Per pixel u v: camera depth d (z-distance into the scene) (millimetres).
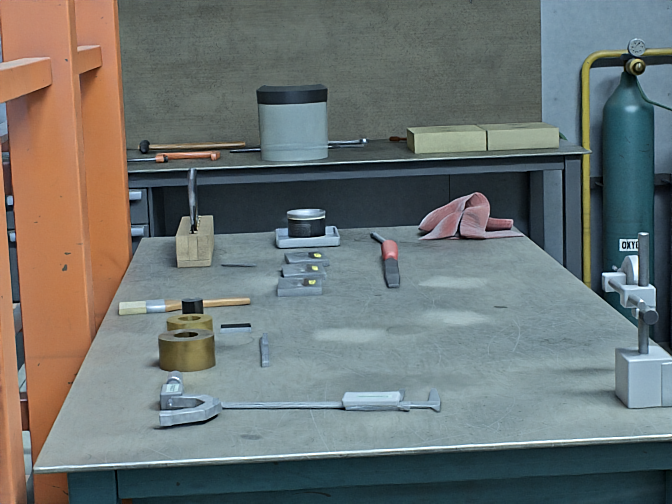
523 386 1705
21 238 2138
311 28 5032
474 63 5084
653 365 1590
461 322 2058
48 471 1467
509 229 2852
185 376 1810
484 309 2139
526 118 5127
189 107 5052
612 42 5139
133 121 5049
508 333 1979
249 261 2619
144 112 5046
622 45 5143
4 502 1470
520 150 4569
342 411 1628
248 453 1487
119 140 2829
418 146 4579
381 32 5048
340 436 1534
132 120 5048
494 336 1965
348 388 1725
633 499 1595
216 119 5064
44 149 2119
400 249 2688
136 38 5003
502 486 1583
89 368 1869
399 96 5088
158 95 5039
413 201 5191
